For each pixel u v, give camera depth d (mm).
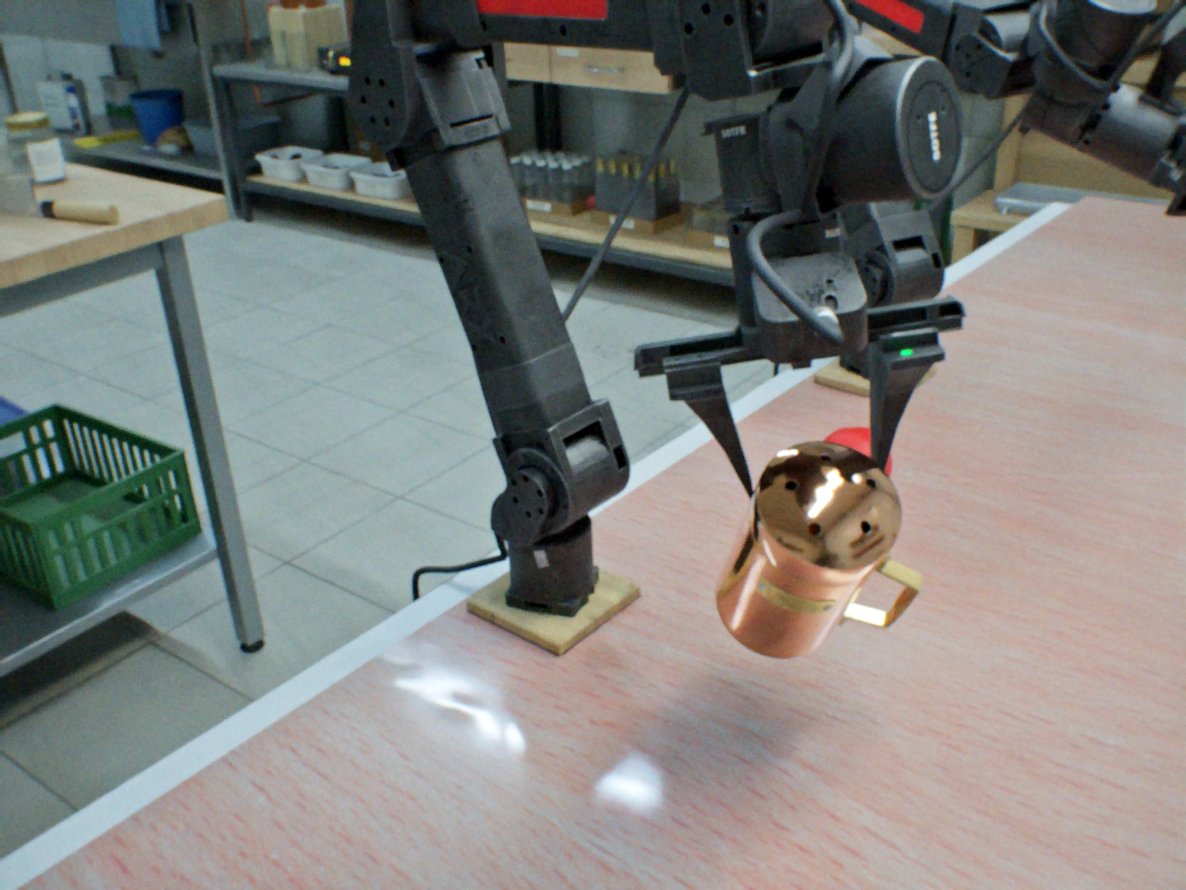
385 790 690
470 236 726
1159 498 952
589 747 716
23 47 6291
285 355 3504
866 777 683
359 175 4358
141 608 2340
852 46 517
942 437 1063
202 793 693
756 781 684
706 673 775
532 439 763
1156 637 790
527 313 746
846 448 621
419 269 4179
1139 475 987
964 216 2906
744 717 734
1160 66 850
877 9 1017
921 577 646
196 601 2354
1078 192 2927
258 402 3208
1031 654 779
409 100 694
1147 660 769
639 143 4225
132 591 1988
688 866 629
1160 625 802
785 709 740
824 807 664
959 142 546
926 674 765
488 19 647
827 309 503
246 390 3284
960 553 891
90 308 3948
